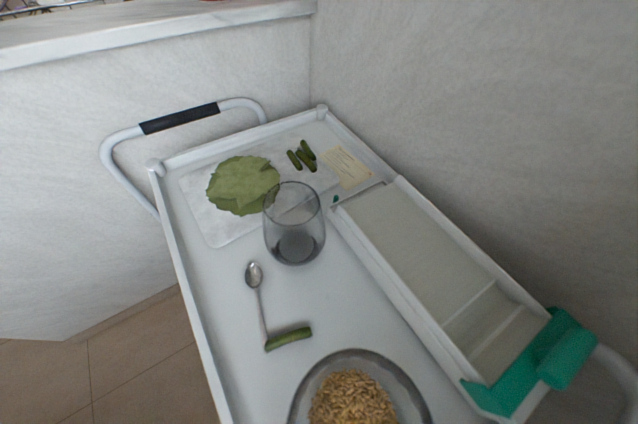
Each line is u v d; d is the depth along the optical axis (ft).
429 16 0.959
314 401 0.809
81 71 1.195
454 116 1.066
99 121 1.409
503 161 0.972
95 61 1.197
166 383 2.903
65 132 1.353
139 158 1.724
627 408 0.739
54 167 1.454
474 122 1.002
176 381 2.920
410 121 1.295
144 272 2.775
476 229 1.241
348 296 1.087
